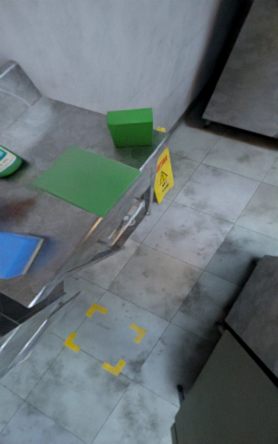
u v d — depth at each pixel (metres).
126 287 1.029
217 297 0.975
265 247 1.023
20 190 0.262
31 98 0.297
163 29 0.495
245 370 0.607
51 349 0.977
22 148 0.282
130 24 0.391
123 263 1.067
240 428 0.508
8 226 0.248
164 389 0.886
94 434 0.862
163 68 0.625
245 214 1.083
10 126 0.295
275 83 0.766
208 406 0.640
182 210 1.123
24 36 0.252
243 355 0.650
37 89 0.296
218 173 1.169
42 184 0.251
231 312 0.857
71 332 0.991
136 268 1.053
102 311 1.005
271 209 1.078
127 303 1.006
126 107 0.582
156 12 0.434
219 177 1.161
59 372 0.944
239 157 1.187
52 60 0.303
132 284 1.031
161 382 0.895
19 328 0.246
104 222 0.262
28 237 0.218
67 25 0.289
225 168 1.175
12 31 0.238
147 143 0.257
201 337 0.932
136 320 0.979
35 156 0.275
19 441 0.880
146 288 1.019
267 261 0.868
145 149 0.261
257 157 1.176
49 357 0.967
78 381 0.926
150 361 0.923
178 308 0.977
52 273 0.225
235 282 0.988
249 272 0.995
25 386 0.940
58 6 0.263
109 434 0.857
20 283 0.225
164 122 0.998
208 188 1.148
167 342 0.939
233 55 0.730
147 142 0.254
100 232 0.324
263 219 1.066
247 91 0.847
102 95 0.455
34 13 0.246
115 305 1.009
